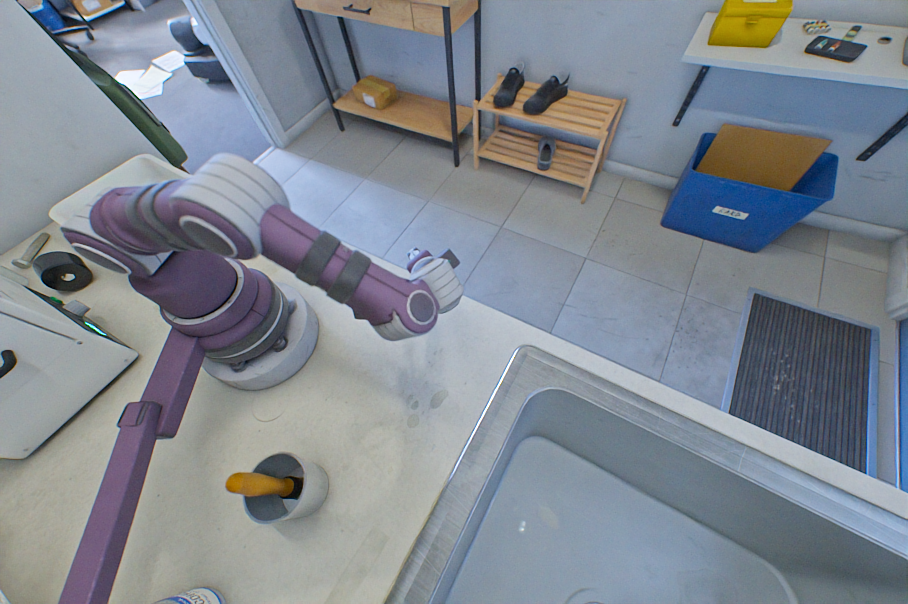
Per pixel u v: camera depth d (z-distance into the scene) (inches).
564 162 73.07
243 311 17.05
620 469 23.99
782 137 56.64
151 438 14.56
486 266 67.18
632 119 66.55
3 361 17.07
